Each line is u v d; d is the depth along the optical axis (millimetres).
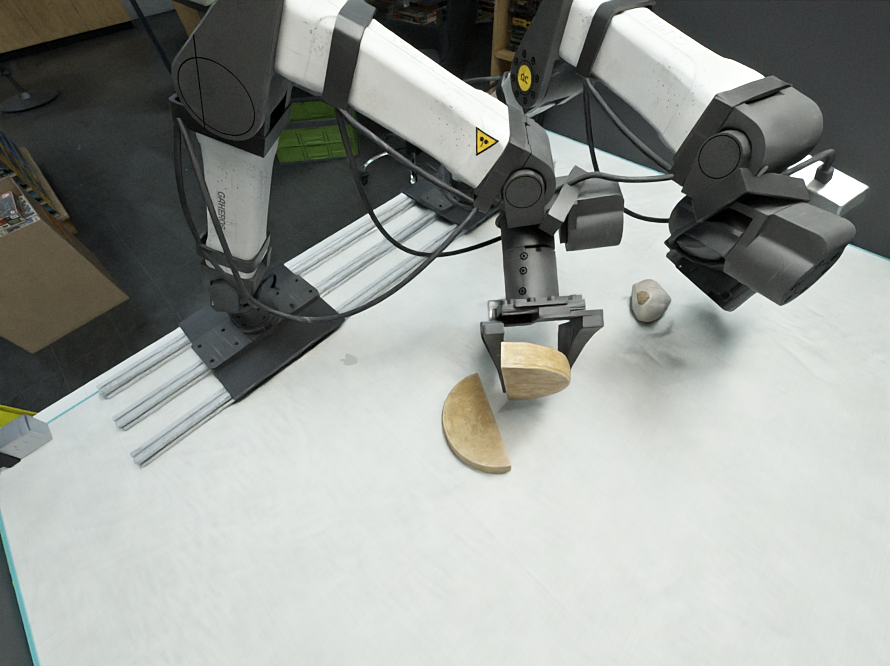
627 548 412
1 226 1385
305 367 568
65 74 3399
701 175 299
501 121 300
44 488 473
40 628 387
